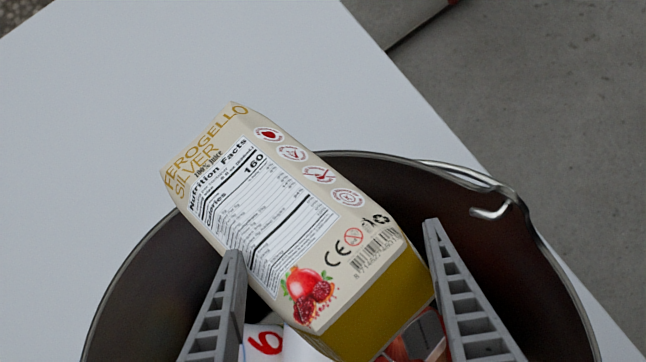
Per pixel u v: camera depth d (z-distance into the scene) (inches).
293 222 11.38
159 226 23.72
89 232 33.33
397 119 33.51
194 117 34.28
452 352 9.21
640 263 62.96
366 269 10.65
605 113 66.41
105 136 34.40
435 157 32.95
